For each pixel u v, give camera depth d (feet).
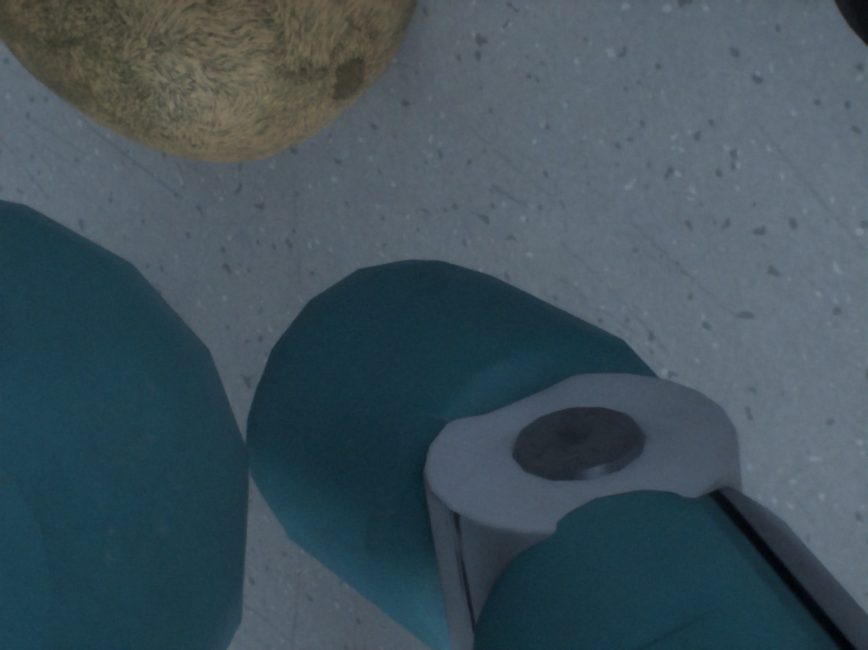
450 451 0.331
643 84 0.723
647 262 0.751
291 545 0.954
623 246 0.756
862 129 0.671
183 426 0.181
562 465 0.318
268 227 0.884
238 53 0.673
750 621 0.273
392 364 0.356
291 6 0.676
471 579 0.318
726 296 0.733
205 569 0.180
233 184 0.889
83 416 0.172
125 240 0.954
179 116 0.687
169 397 0.181
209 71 0.674
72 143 0.954
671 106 0.719
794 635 0.271
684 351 0.755
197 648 0.180
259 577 0.980
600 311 0.775
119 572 0.171
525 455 0.323
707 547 0.292
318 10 0.684
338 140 0.836
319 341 0.373
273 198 0.875
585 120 0.747
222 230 0.905
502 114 0.772
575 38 0.736
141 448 0.175
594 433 0.327
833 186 0.686
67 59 0.685
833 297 0.702
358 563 0.357
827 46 0.668
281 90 0.695
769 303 0.721
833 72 0.670
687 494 0.308
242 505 0.189
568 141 0.755
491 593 0.308
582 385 0.345
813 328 0.713
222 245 0.909
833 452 0.726
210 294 0.927
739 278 0.726
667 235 0.741
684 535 0.295
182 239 0.926
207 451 0.183
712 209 0.723
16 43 0.706
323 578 0.947
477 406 0.341
